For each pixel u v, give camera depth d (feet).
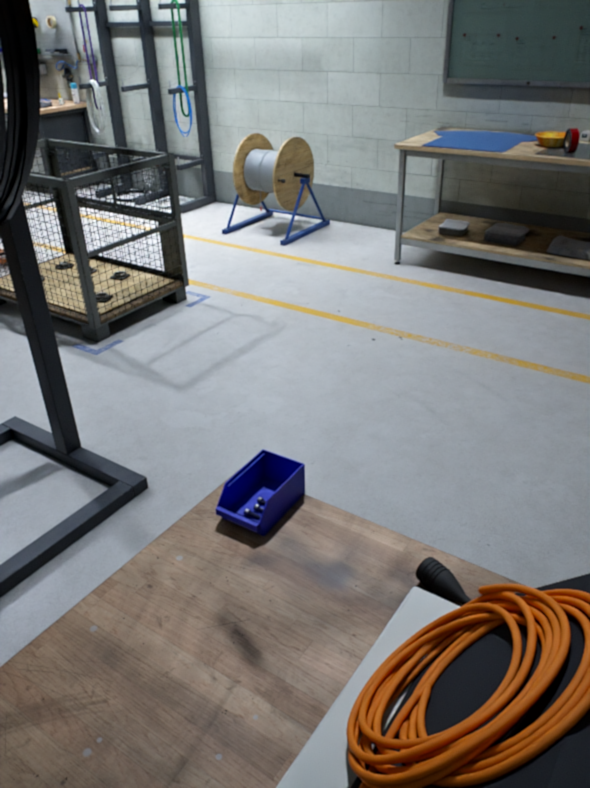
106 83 22.220
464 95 16.305
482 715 2.144
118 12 21.221
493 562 7.749
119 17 21.286
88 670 3.292
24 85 6.024
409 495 8.839
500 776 1.937
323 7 17.347
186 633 3.470
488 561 7.765
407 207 18.478
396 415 10.552
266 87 19.355
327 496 8.869
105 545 8.177
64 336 13.464
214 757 2.893
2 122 6.006
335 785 2.423
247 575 3.811
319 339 13.013
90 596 3.707
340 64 17.766
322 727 2.618
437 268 16.259
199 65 20.086
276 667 3.277
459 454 9.603
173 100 20.101
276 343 12.913
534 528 8.224
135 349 12.859
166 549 4.012
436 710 2.465
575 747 1.873
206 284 15.755
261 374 11.847
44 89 24.750
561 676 2.146
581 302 14.218
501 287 15.079
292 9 17.855
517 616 2.570
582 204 15.863
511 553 7.866
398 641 2.959
